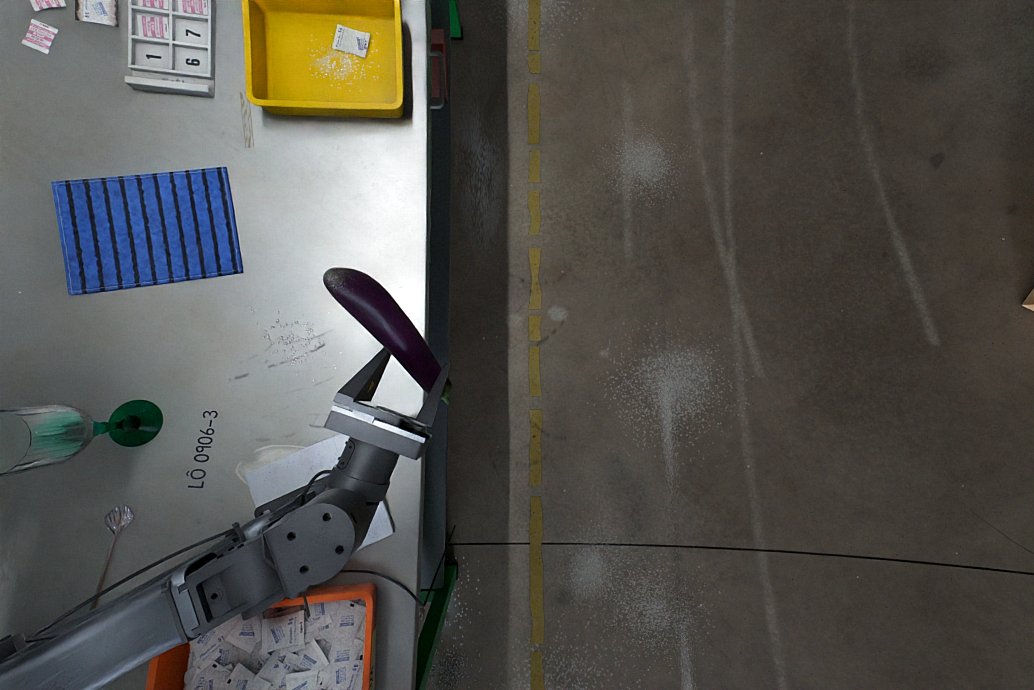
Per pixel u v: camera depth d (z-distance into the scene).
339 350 0.848
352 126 0.890
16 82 0.892
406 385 0.842
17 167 0.878
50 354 0.846
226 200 0.870
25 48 0.898
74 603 0.809
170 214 0.867
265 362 0.846
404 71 0.901
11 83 0.892
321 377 0.843
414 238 0.869
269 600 0.451
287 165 0.882
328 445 0.819
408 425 0.502
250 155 0.883
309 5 0.887
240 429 0.834
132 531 0.818
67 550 0.816
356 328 0.852
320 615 0.788
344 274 0.468
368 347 0.849
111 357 0.846
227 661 0.788
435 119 1.575
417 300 0.858
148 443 0.832
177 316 0.853
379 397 0.840
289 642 0.778
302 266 0.863
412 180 0.880
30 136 0.883
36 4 0.903
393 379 0.843
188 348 0.848
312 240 0.868
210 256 0.860
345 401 0.483
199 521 0.819
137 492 0.824
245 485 0.825
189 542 0.816
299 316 0.854
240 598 0.443
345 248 0.867
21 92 0.890
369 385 0.522
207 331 0.851
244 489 0.824
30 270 0.860
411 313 0.855
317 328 0.852
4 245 0.864
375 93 0.892
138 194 0.870
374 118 0.892
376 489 0.481
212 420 0.835
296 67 0.896
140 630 0.438
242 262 0.863
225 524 0.819
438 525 1.444
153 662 0.743
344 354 0.847
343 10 0.893
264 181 0.879
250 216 0.872
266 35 0.898
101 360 0.846
